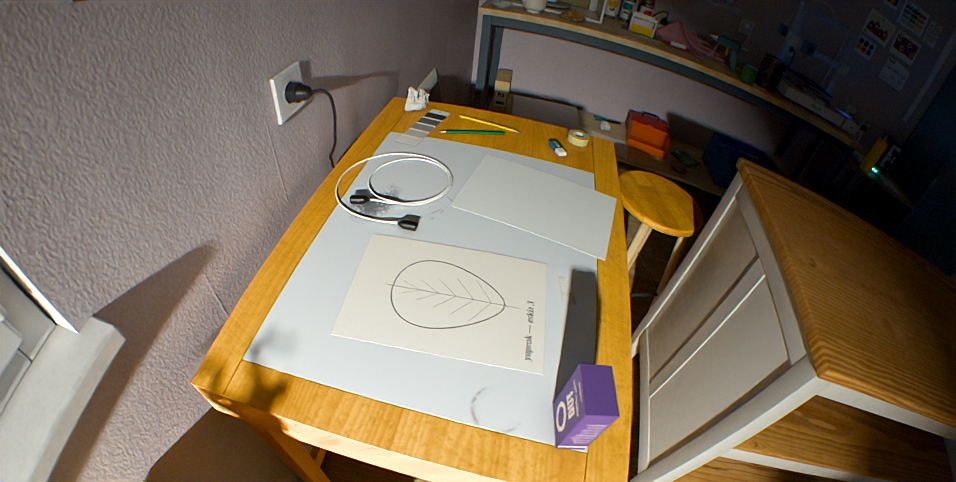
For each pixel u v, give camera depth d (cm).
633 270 178.0
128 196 35.9
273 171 63.5
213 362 52.8
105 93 27.8
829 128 118.6
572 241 68.7
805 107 123.3
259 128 55.5
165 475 52.4
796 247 59.3
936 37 78.7
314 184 79.6
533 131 91.0
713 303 87.4
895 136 135.1
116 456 41.7
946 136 99.3
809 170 179.9
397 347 55.4
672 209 110.4
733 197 81.8
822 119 123.8
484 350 55.6
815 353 47.4
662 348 113.7
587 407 39.9
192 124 41.7
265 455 87.2
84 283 33.0
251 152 55.8
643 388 120.4
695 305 97.1
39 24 17.8
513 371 54.0
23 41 17.3
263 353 54.0
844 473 68.9
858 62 119.3
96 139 29.1
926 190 120.5
